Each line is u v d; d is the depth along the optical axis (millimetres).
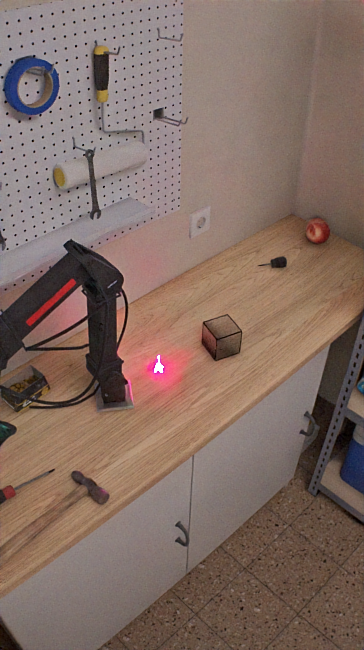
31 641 1275
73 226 1328
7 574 1042
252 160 1766
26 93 1078
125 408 1373
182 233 1702
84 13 1070
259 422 1574
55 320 1500
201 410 1378
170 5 1207
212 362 1502
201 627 1771
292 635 1745
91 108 1212
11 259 1226
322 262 1856
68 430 1323
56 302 1083
